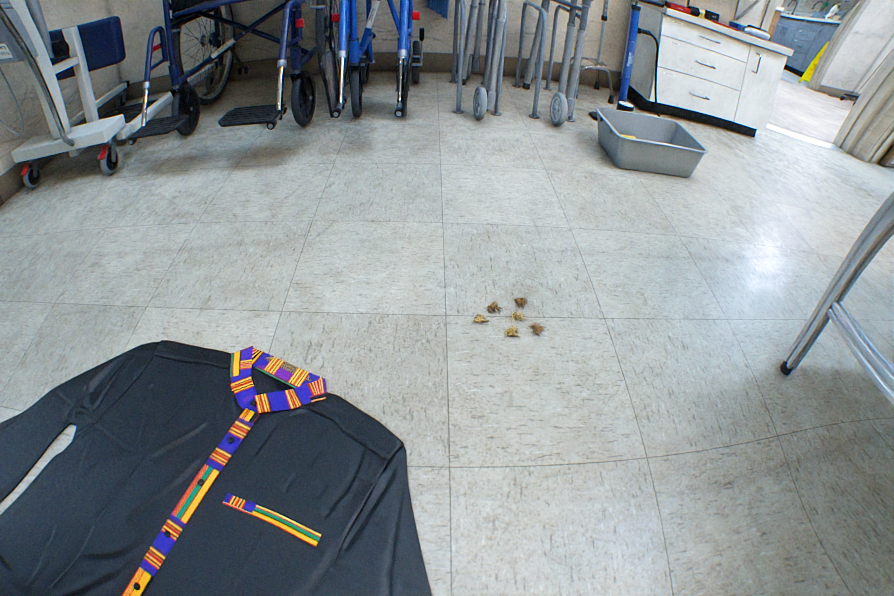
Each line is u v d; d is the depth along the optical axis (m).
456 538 0.555
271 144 1.412
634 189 1.252
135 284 0.904
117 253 0.988
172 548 0.503
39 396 0.660
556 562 0.525
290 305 0.868
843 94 4.120
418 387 0.738
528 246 1.021
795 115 2.594
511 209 1.133
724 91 1.639
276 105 1.204
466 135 1.467
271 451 0.635
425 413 0.702
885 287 0.980
